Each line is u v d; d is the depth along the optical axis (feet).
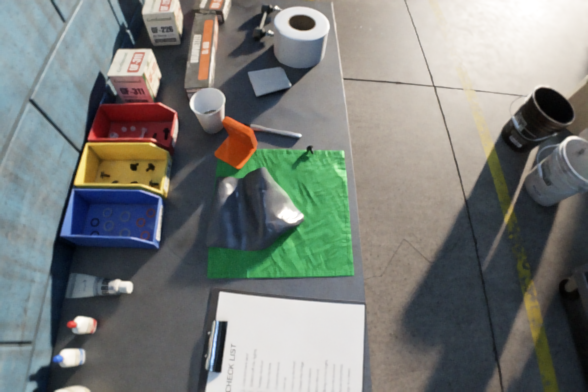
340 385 1.905
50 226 1.888
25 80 1.624
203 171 2.487
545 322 4.966
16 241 1.589
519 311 5.024
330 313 2.100
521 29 8.626
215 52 2.973
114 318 1.963
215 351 1.900
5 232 1.510
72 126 2.113
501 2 9.172
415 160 6.158
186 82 2.634
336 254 2.293
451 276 5.217
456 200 5.858
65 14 1.925
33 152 1.725
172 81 2.855
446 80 7.233
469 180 6.078
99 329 1.921
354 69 7.072
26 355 1.610
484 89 7.253
